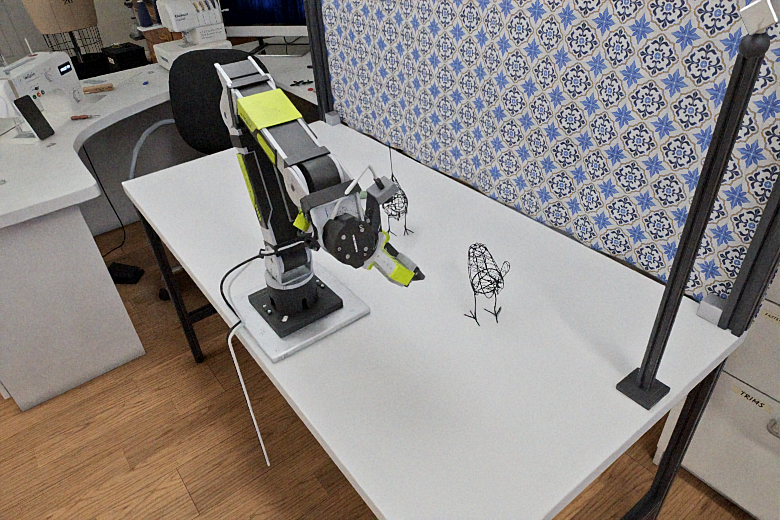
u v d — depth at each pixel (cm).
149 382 196.8
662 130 98.2
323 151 74.4
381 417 86.8
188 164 168.8
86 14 382.3
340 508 153.8
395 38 149.2
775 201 82.6
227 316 109.0
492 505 73.9
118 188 278.7
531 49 113.7
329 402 89.8
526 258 119.3
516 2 111.5
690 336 97.5
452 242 125.9
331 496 156.9
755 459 129.3
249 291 112.9
